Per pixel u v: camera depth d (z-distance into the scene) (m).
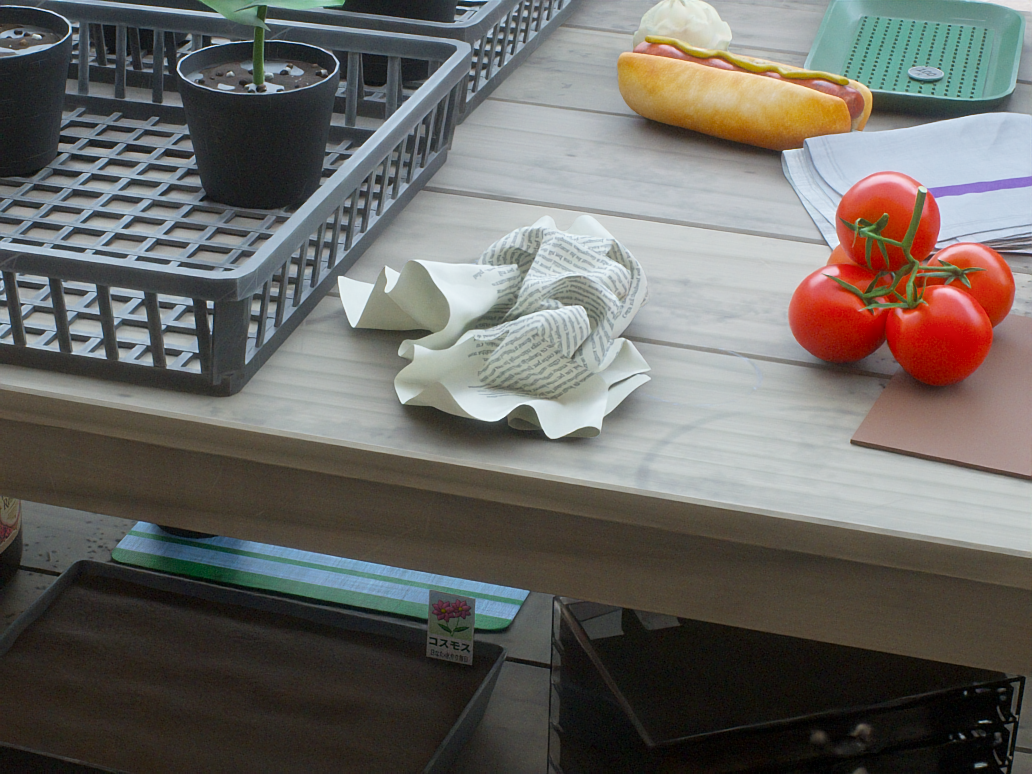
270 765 1.472
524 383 1.191
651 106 1.491
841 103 1.441
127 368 1.197
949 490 1.123
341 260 1.305
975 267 1.233
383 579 1.732
